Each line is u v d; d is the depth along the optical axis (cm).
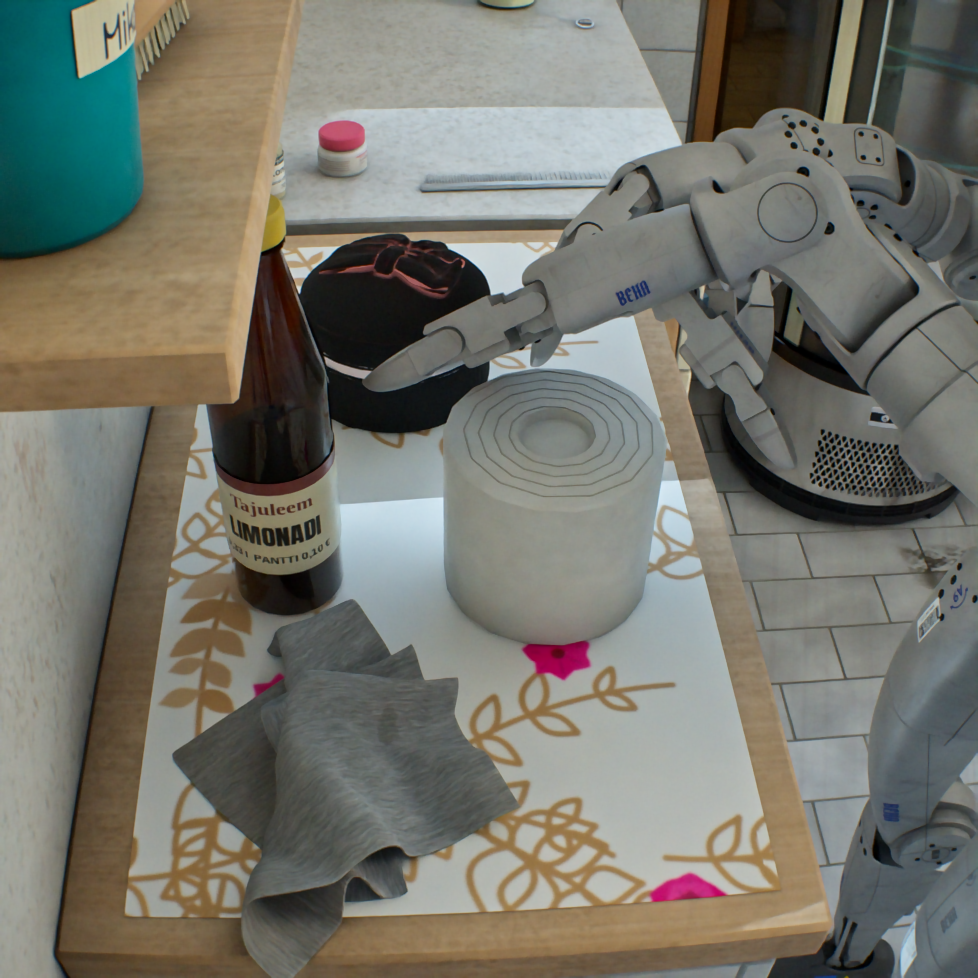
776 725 60.3
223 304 30.1
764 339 68.2
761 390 56.1
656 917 52.3
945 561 190.3
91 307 29.9
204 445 75.2
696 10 220.8
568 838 55.3
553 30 127.5
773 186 51.9
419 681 58.9
